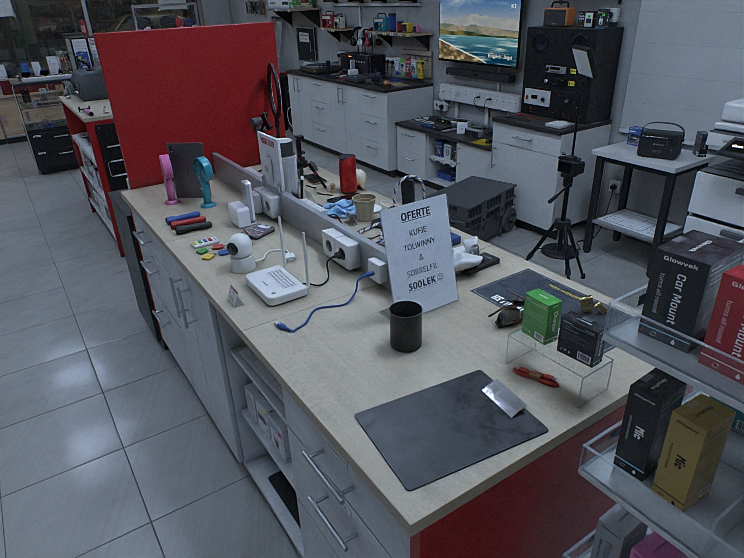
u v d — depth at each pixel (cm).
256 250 192.9
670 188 326.9
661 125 367.3
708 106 340.1
